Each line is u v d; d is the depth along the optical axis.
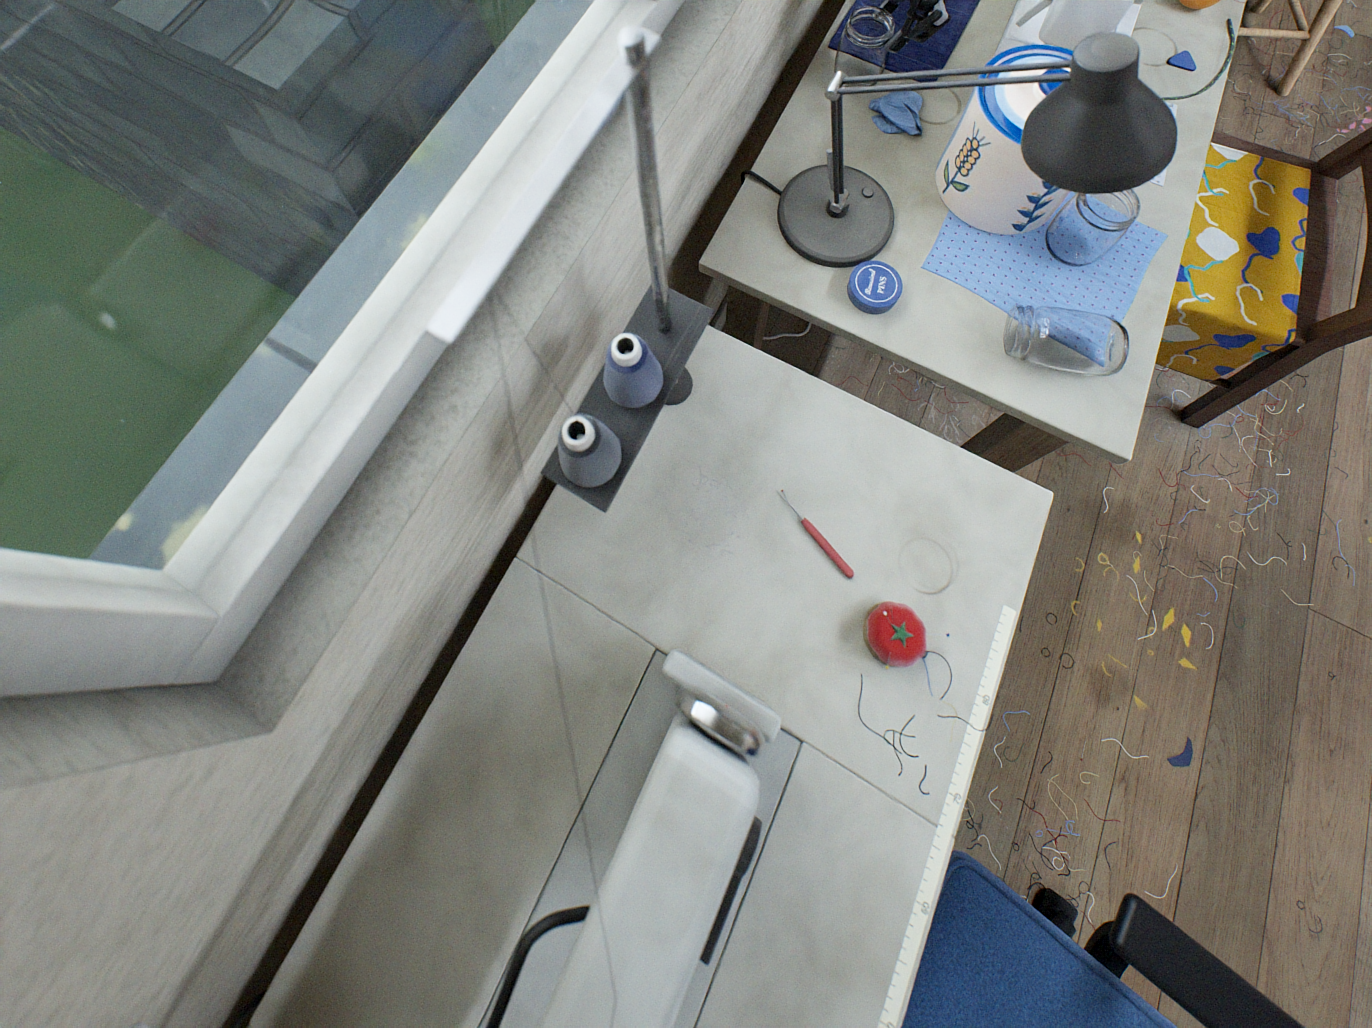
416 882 0.774
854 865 0.754
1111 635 1.475
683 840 0.573
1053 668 1.457
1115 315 1.006
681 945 0.545
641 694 0.839
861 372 1.766
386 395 0.675
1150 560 1.533
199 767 0.521
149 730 0.492
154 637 0.524
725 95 1.049
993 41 1.247
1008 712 1.428
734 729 0.621
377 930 0.757
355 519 0.671
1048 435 1.051
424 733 0.836
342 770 0.771
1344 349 1.706
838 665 0.838
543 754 0.818
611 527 0.926
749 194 1.141
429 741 0.832
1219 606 1.485
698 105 0.952
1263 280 1.328
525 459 0.901
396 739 0.889
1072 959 0.931
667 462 0.958
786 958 0.724
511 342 0.742
